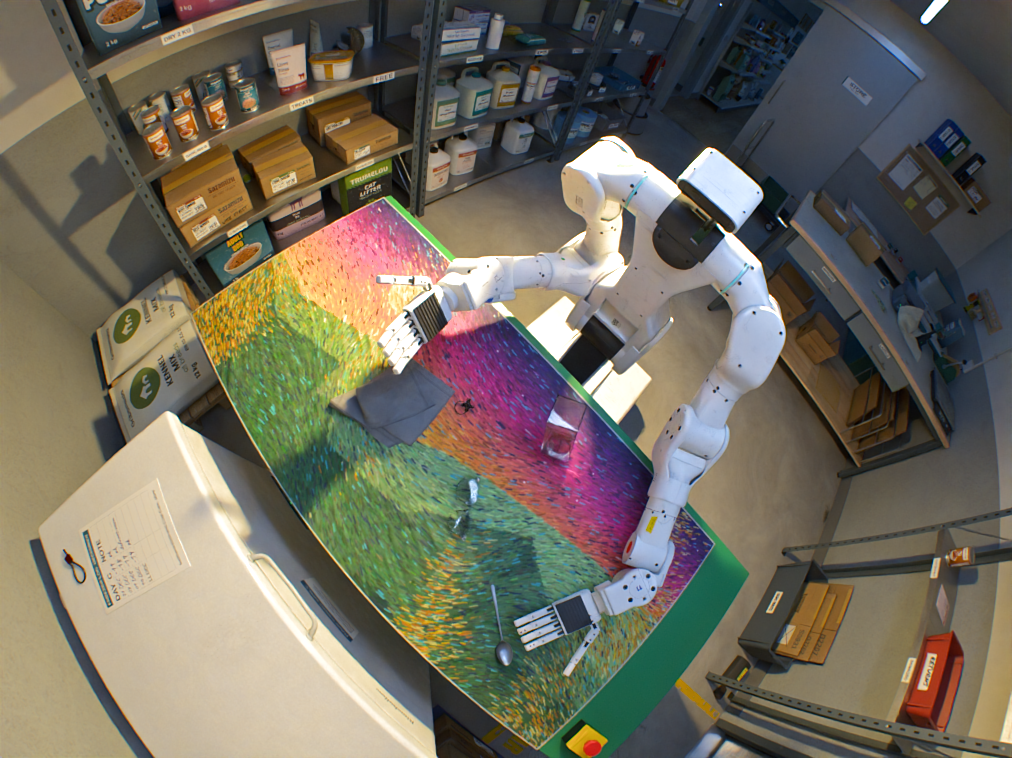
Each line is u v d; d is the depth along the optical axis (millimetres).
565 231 2312
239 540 631
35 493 533
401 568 726
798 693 1038
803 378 1999
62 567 434
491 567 764
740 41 3237
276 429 784
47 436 687
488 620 713
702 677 1361
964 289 1690
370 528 747
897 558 1132
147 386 1181
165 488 598
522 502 836
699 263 624
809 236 1490
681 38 2790
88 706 315
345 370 877
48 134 570
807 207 1656
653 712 1261
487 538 789
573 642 719
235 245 1440
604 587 698
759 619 1458
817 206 1666
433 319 713
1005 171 1129
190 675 451
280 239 1755
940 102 1328
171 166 829
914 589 918
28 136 507
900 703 498
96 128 718
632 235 2441
